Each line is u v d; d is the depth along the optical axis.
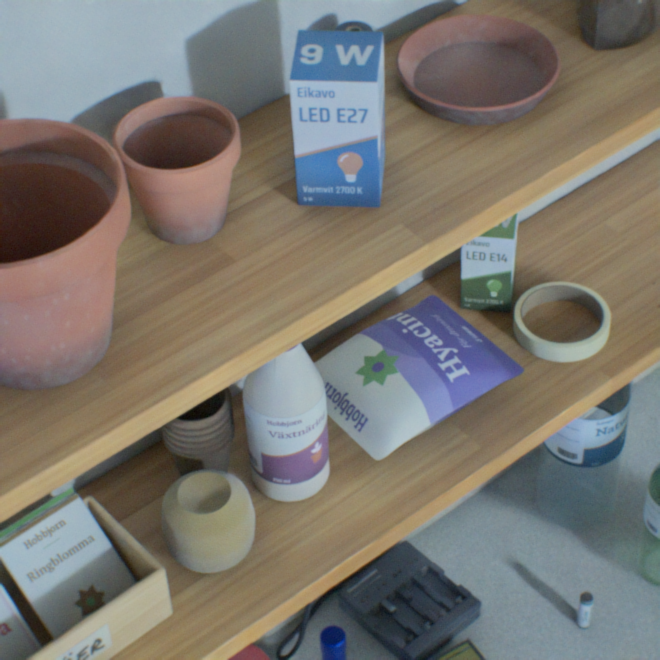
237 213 1.209
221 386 1.108
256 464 1.376
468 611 1.722
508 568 1.794
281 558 1.354
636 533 1.822
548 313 1.550
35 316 1.020
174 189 1.127
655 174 1.691
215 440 1.358
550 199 1.662
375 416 1.398
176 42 1.207
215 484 1.325
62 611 1.285
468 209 1.203
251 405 1.326
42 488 1.043
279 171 1.243
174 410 1.088
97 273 1.029
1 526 1.378
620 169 1.699
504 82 1.305
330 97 1.139
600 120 1.273
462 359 1.429
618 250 1.610
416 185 1.225
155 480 1.419
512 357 1.510
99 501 1.404
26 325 1.025
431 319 1.461
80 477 1.411
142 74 1.203
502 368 1.444
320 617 1.756
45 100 1.156
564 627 1.736
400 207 1.207
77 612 1.289
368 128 1.156
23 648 1.267
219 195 1.161
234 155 1.142
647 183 1.681
